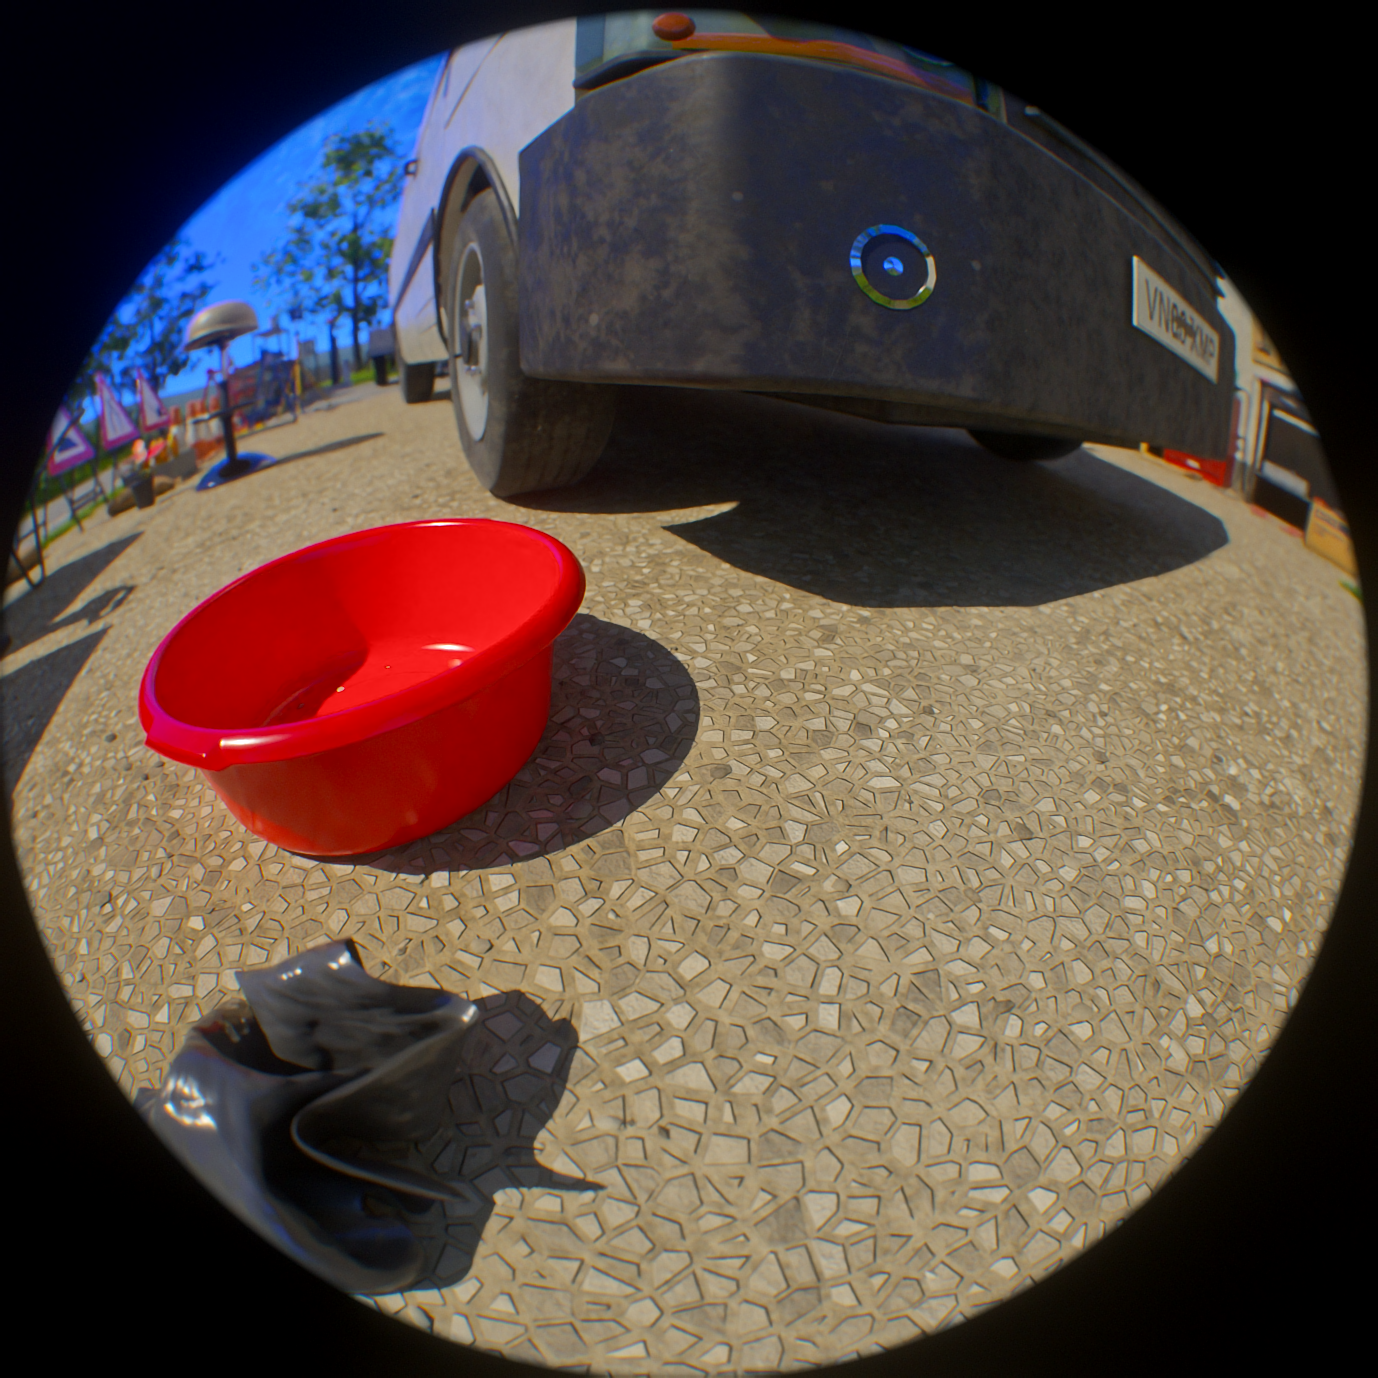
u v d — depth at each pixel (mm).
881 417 780
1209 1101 192
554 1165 226
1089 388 575
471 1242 182
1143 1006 268
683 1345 142
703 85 330
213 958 296
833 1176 220
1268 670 636
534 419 889
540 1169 224
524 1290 163
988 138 349
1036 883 370
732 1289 170
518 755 442
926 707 546
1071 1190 181
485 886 380
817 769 483
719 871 396
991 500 1264
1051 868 380
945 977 316
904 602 751
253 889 353
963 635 680
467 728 375
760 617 706
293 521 1181
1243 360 2339
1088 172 422
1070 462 2039
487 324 795
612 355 552
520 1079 267
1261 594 949
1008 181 385
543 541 518
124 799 410
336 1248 129
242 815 353
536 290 630
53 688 585
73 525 2108
